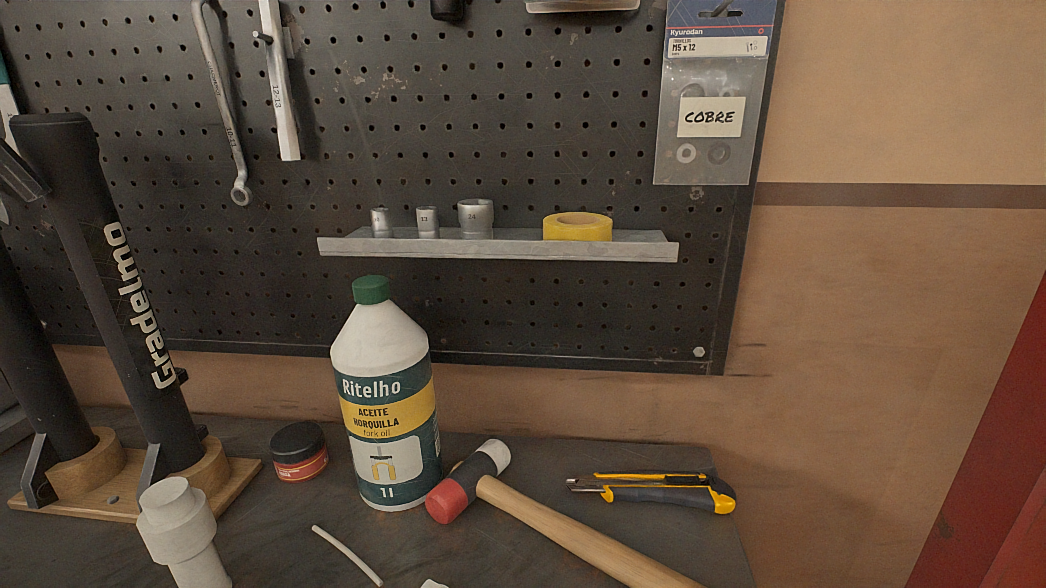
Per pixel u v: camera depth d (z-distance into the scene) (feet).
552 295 1.592
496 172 1.453
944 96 1.289
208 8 1.361
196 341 1.847
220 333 1.821
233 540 1.433
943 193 1.386
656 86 1.308
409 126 1.428
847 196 1.422
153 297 1.789
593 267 1.537
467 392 1.870
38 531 1.464
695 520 1.475
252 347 1.826
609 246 1.217
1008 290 1.473
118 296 1.265
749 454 1.831
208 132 1.508
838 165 1.391
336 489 1.622
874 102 1.316
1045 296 0.760
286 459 1.599
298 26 1.353
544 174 1.438
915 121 1.322
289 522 1.495
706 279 1.508
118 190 1.627
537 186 1.455
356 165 1.495
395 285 1.647
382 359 1.313
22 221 1.725
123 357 1.321
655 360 1.644
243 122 1.482
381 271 1.632
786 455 1.813
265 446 1.830
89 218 1.180
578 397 1.818
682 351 1.618
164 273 1.818
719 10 1.151
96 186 1.184
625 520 1.482
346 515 1.518
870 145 1.360
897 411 1.685
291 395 1.982
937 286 1.495
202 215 1.627
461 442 1.836
